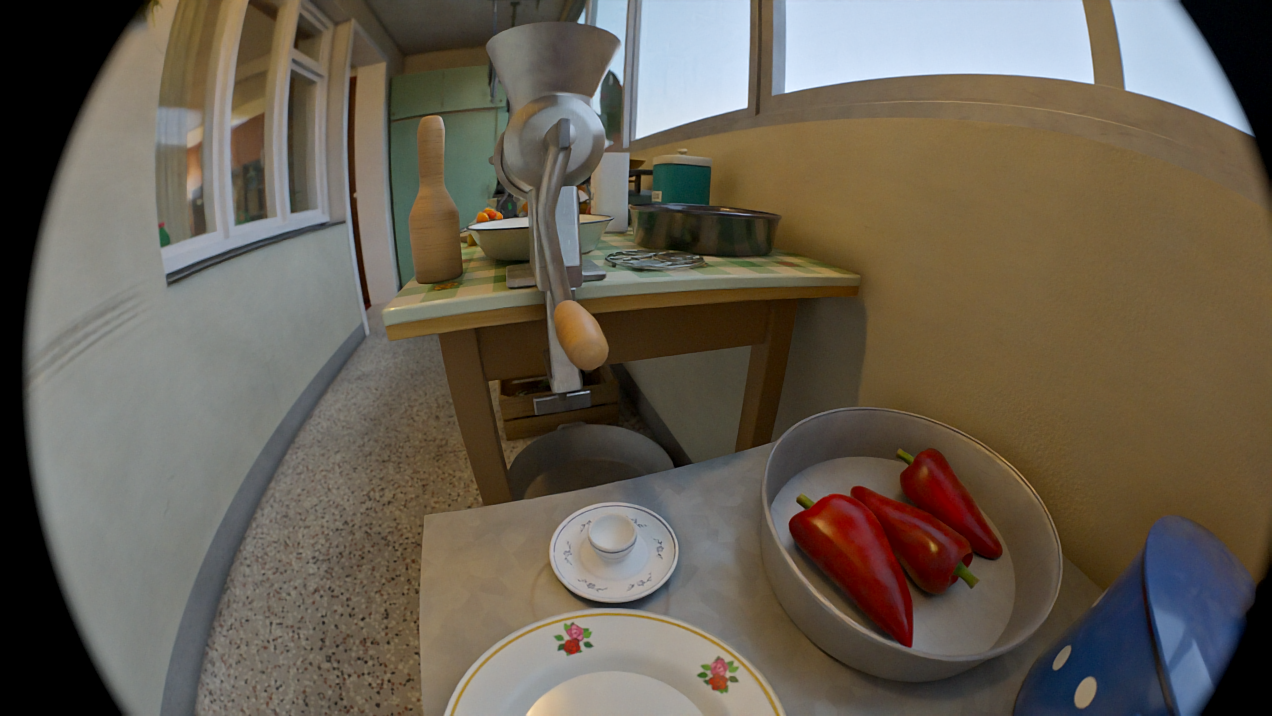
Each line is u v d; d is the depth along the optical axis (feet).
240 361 2.780
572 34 0.718
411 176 9.084
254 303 3.098
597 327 0.770
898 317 1.417
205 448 1.960
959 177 0.995
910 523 0.773
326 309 5.380
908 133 1.133
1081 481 0.693
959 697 0.443
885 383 1.534
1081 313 0.679
